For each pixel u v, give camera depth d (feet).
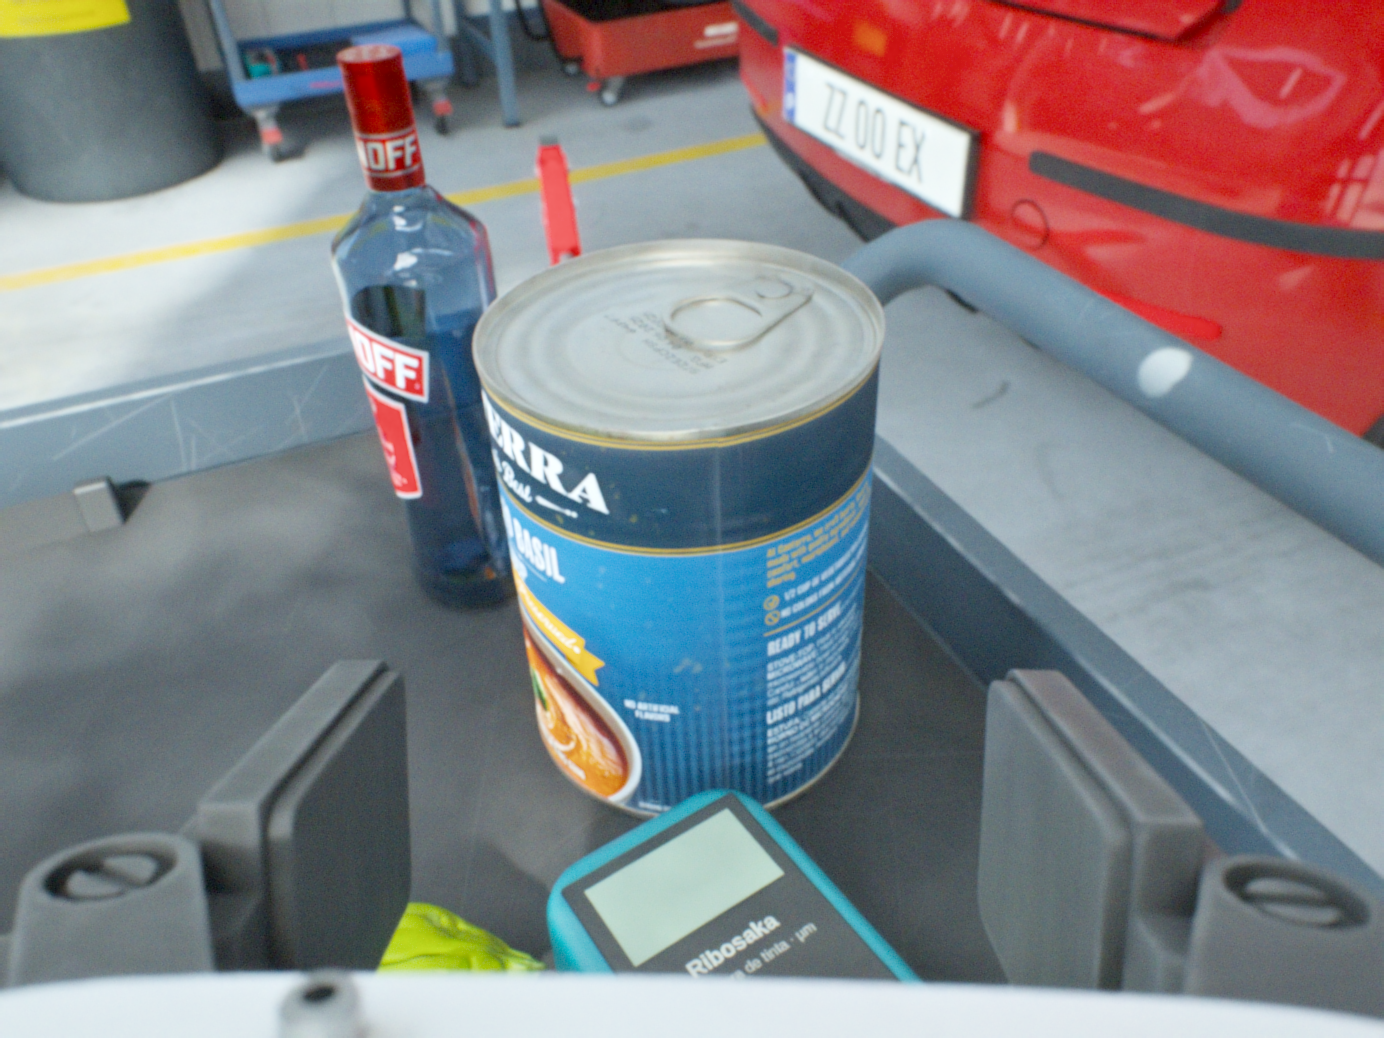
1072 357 1.161
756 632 0.789
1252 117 4.057
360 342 0.966
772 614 0.785
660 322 0.825
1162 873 0.307
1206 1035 0.196
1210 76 4.159
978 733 0.964
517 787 0.944
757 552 0.746
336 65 10.849
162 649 1.108
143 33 9.645
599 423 0.711
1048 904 0.360
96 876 0.301
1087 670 0.864
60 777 0.986
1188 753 0.792
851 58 5.780
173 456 1.336
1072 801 0.337
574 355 0.789
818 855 0.875
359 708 0.391
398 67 0.866
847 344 0.774
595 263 0.899
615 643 0.800
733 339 0.782
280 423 1.364
